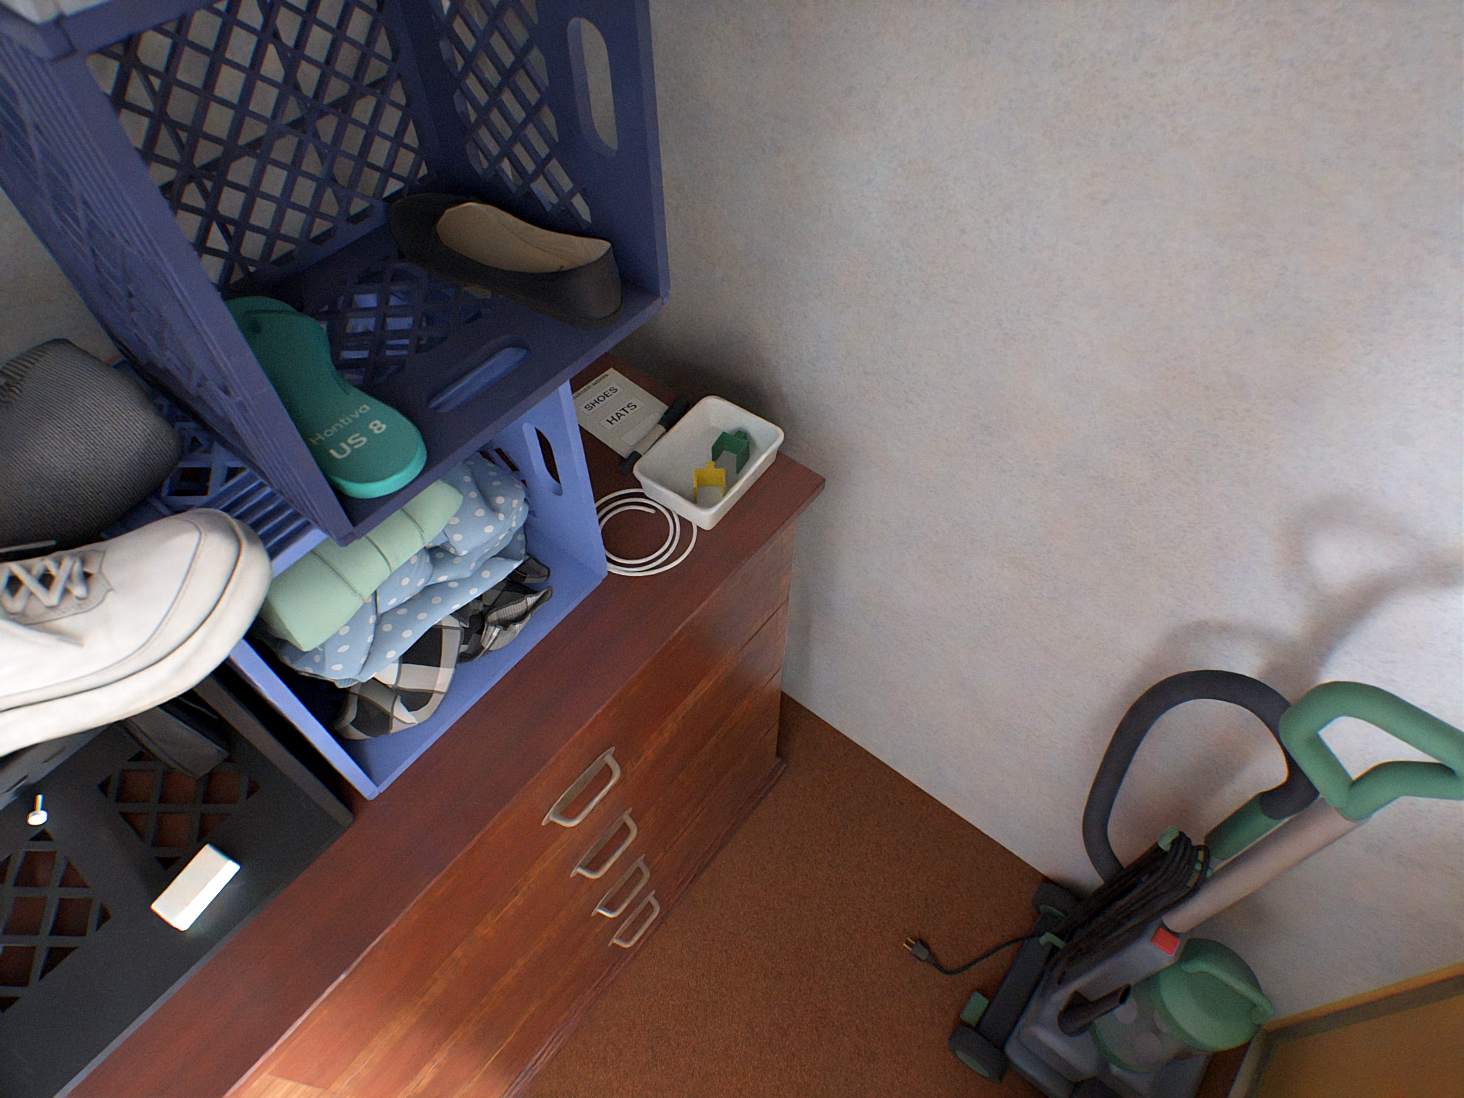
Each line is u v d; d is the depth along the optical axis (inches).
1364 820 28.90
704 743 50.79
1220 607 38.03
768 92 35.71
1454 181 23.22
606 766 40.39
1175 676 38.57
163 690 20.45
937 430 42.21
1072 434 37.14
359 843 31.69
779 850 66.73
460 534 32.01
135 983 28.52
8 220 32.88
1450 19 21.18
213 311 17.02
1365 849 41.86
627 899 50.90
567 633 36.72
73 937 29.35
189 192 37.54
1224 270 28.68
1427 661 33.15
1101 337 33.25
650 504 40.68
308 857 30.89
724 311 46.68
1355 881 43.79
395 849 31.55
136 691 19.92
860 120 33.82
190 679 20.62
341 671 28.95
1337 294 26.93
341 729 32.44
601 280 26.27
